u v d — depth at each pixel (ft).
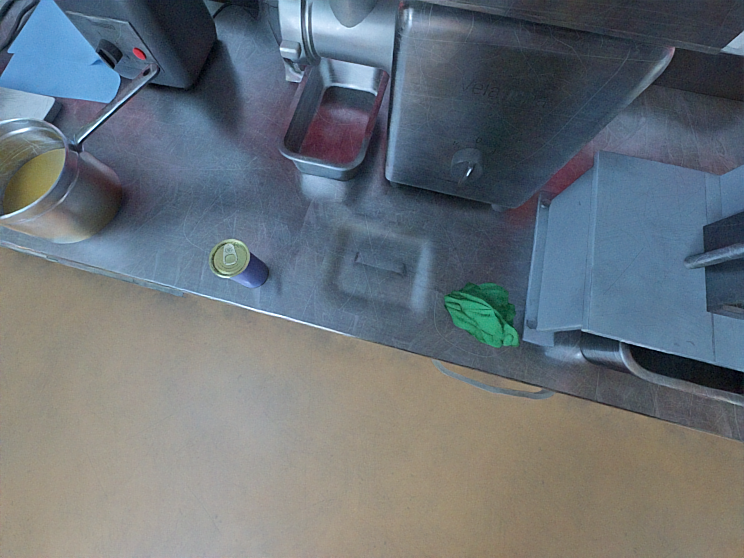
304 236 1.709
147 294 4.504
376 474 3.848
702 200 1.268
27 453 3.934
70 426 4.019
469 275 1.642
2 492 3.815
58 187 1.421
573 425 3.990
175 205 1.767
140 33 1.624
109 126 1.922
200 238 1.710
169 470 3.872
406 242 1.474
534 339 1.522
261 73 2.034
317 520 3.716
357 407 4.064
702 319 1.133
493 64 0.922
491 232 1.710
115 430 4.003
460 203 1.761
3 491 3.818
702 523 3.687
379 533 3.676
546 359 1.520
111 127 1.920
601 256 1.203
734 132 1.885
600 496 3.769
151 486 3.825
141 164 1.844
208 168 1.834
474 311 1.505
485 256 1.671
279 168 1.832
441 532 3.676
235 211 1.754
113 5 1.509
